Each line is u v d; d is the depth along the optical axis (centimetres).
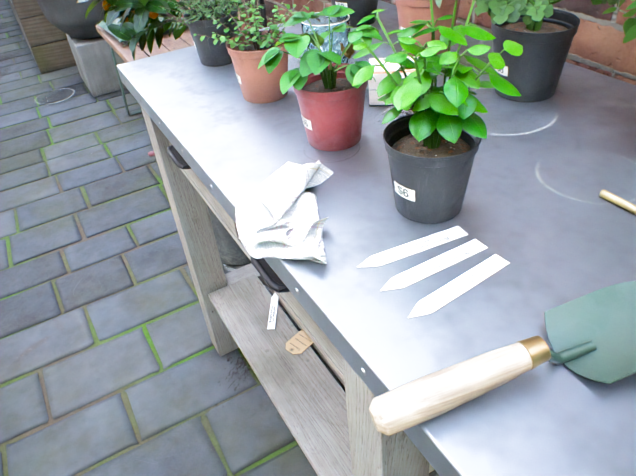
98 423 138.0
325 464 99.1
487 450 37.7
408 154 56.0
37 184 237.9
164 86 96.5
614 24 85.0
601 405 39.7
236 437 131.8
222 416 136.8
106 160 250.9
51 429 137.6
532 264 52.4
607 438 37.6
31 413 141.9
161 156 113.1
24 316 171.6
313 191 65.6
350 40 49.4
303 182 62.1
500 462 36.9
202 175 73.9
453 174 54.2
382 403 38.5
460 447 38.0
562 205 59.5
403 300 49.9
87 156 255.2
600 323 44.6
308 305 52.9
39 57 347.6
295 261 55.5
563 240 54.8
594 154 67.4
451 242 56.0
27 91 330.0
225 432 133.1
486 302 48.9
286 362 118.5
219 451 129.9
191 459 128.2
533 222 57.5
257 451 128.4
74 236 204.2
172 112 87.3
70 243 201.4
